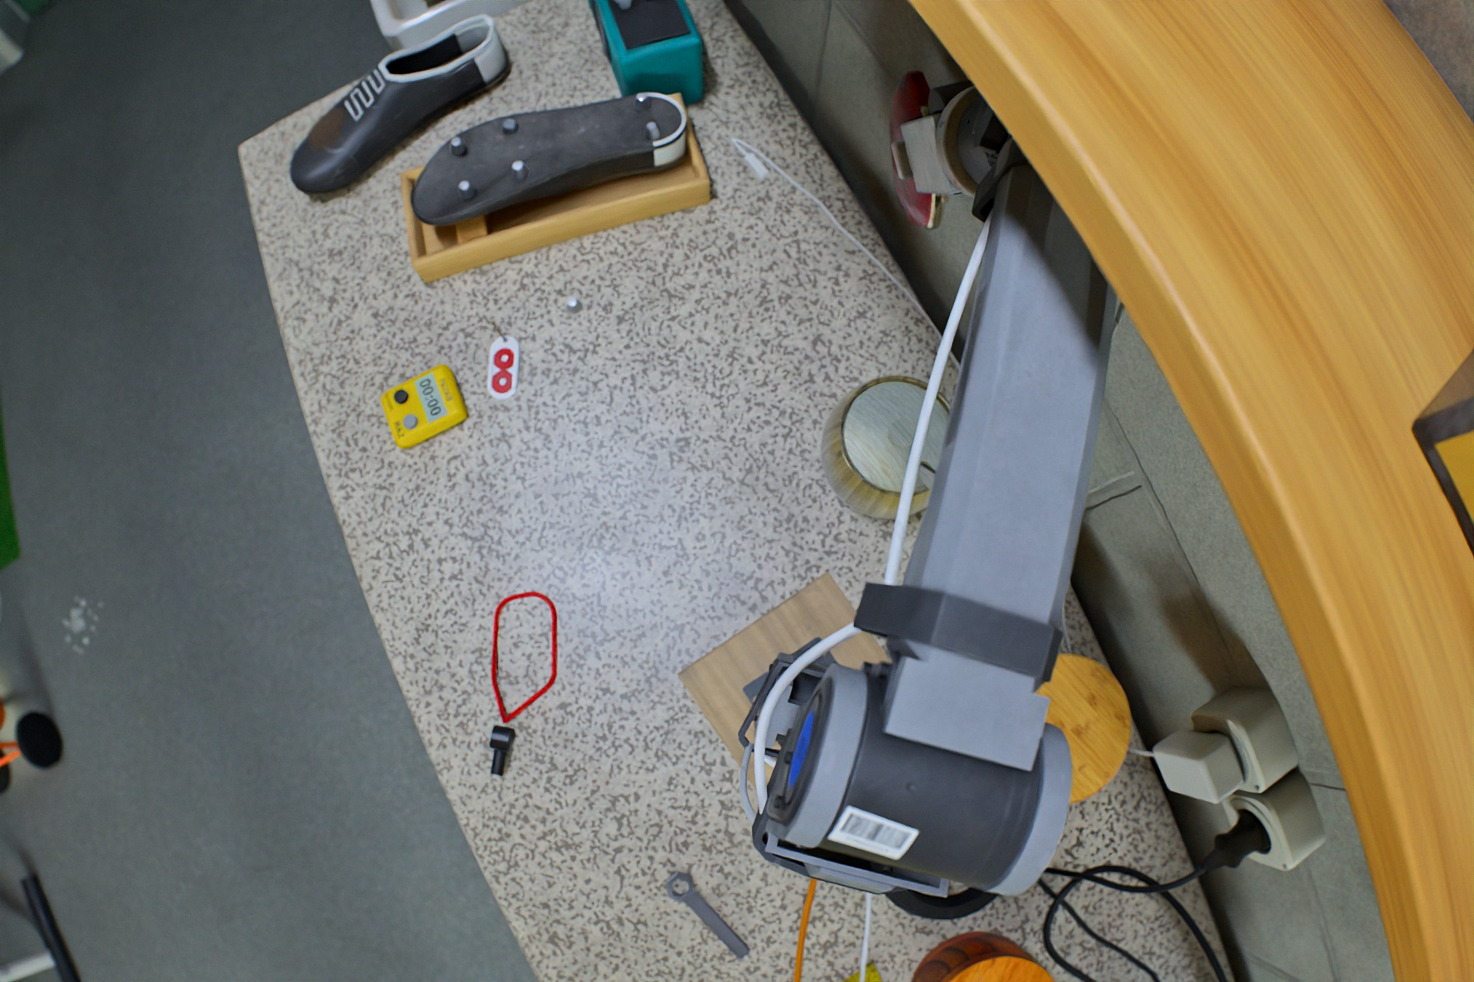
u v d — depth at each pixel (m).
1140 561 0.587
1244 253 0.171
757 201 0.742
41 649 1.557
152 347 1.691
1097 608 0.696
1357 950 0.428
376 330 0.724
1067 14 0.185
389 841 1.487
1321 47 0.186
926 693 0.222
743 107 0.763
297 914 1.455
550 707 0.660
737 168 0.749
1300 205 0.174
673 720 0.658
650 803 0.646
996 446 0.236
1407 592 0.156
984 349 0.248
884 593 0.251
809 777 0.223
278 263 0.740
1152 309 0.179
